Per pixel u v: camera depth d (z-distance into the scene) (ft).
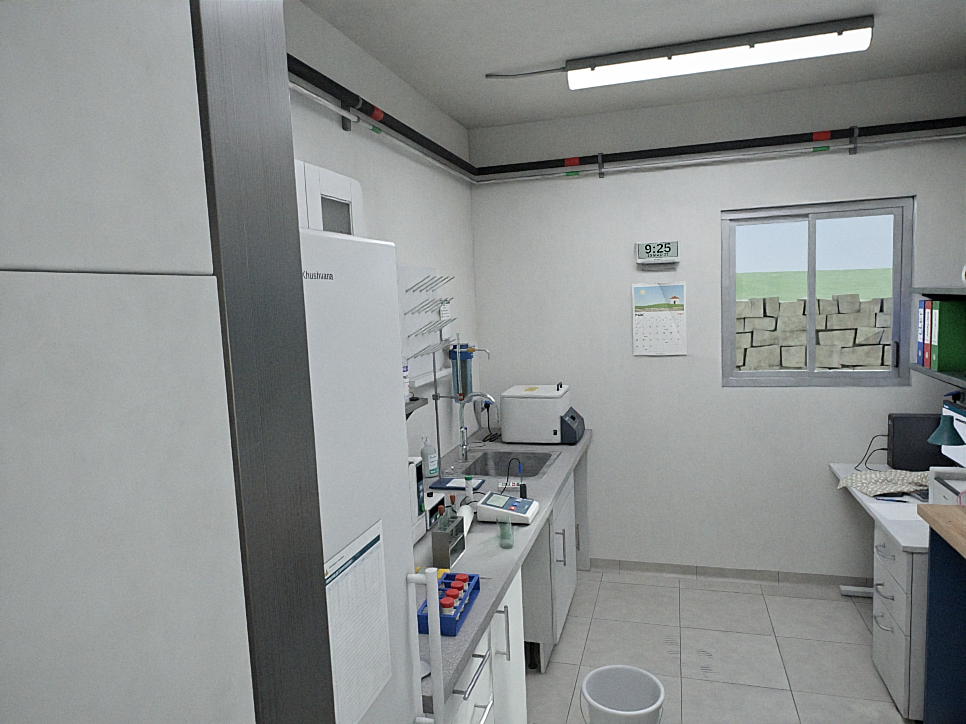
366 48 8.528
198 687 1.004
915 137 10.625
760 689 9.076
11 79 0.733
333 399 3.259
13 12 0.736
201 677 1.011
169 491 0.953
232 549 1.086
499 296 13.113
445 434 11.409
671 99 11.471
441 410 11.231
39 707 0.754
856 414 11.505
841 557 11.843
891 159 10.913
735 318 12.133
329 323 3.231
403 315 9.562
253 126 1.425
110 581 0.851
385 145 9.180
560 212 12.576
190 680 0.988
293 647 1.546
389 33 8.083
